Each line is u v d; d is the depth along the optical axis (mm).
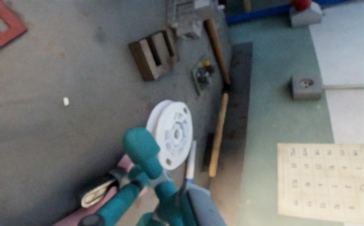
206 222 60
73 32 188
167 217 109
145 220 137
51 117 167
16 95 142
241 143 558
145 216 141
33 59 154
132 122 263
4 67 134
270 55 769
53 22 169
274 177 493
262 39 850
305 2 716
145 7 296
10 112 137
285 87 648
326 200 410
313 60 665
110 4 232
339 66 605
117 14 243
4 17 132
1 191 127
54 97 170
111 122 230
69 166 179
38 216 149
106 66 226
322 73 618
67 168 177
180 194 94
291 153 510
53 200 162
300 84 592
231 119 623
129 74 261
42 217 152
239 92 678
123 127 248
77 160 188
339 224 371
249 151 566
